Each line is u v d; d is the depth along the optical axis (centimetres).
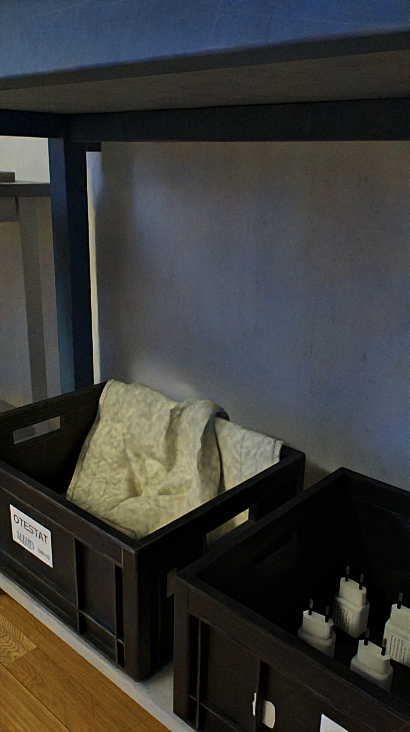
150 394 96.8
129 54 19.8
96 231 123.4
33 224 125.4
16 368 156.4
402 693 63.8
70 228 113.8
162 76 57.1
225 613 52.7
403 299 83.4
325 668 46.3
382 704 43.4
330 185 86.9
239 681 54.7
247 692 54.3
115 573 63.0
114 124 101.0
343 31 15.0
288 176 91.1
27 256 126.1
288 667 48.9
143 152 109.9
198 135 89.8
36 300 130.1
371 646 61.9
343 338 91.0
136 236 115.9
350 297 88.7
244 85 62.1
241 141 86.9
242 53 17.4
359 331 88.9
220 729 58.2
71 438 101.0
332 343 92.4
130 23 19.5
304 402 98.3
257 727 53.4
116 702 94.7
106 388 103.1
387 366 87.2
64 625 73.6
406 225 80.9
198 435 86.5
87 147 113.8
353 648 69.6
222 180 99.5
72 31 21.4
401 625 67.0
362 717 44.9
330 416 95.6
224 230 101.5
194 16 17.8
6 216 121.7
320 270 91.0
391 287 84.2
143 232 114.4
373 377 89.1
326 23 15.2
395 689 64.3
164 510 90.4
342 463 96.0
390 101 70.2
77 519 65.5
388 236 82.9
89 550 66.9
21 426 93.1
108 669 67.9
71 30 21.4
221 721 57.8
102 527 63.2
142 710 93.4
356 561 77.6
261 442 83.3
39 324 132.0
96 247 124.5
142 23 19.2
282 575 69.7
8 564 81.3
